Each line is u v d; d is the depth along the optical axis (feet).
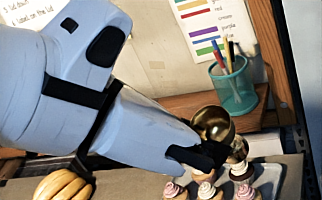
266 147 3.498
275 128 3.503
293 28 2.214
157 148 1.059
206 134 1.526
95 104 0.855
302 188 3.002
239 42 2.552
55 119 0.800
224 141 1.399
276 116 2.949
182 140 1.114
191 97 2.875
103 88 0.868
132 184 3.472
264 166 3.172
